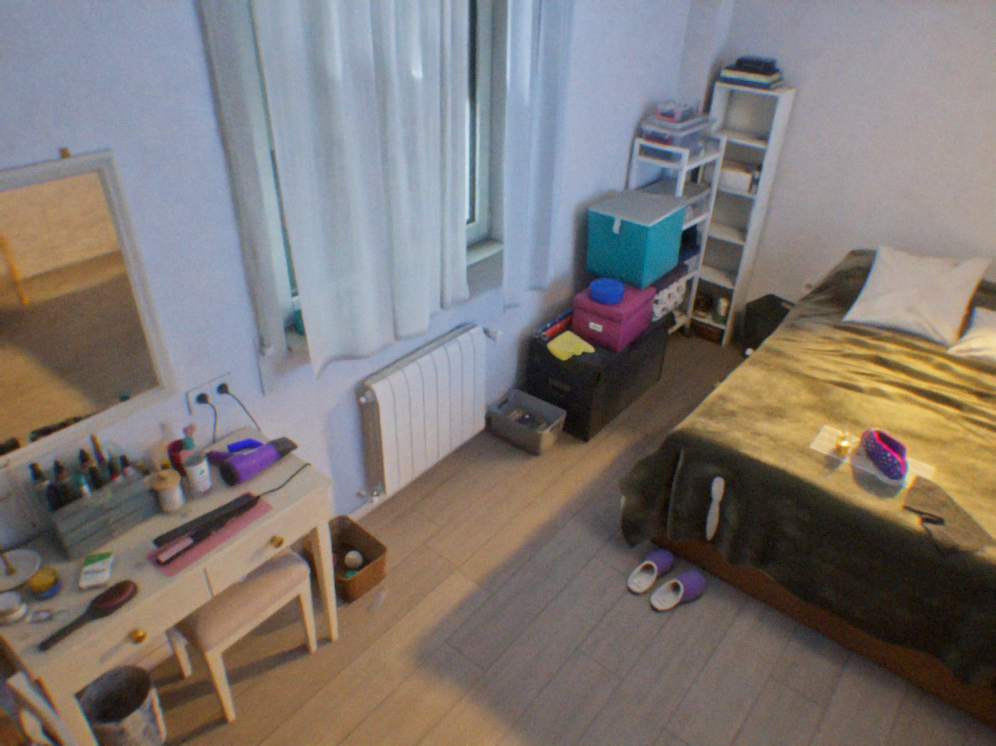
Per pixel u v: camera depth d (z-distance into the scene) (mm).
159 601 1851
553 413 3595
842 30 3508
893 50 3412
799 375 3061
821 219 3935
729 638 2656
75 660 1716
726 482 2662
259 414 2451
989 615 2215
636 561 2954
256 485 2160
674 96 3976
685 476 2710
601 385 3476
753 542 2654
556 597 2788
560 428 3561
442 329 3086
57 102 1640
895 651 2509
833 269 3886
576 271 3829
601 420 3637
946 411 2853
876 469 2553
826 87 3653
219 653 2159
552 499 3246
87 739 1863
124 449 2096
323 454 2781
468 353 3094
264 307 2303
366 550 2960
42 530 1990
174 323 2073
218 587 1998
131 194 1844
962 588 2246
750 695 2467
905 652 2485
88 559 1883
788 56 3704
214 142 1968
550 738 2318
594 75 3288
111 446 1970
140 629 1836
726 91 3894
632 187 3869
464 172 2606
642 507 2856
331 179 2159
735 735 2346
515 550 2984
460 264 2809
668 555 2908
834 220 3895
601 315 3390
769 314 4325
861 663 2586
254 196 2126
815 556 2502
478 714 2379
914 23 3320
